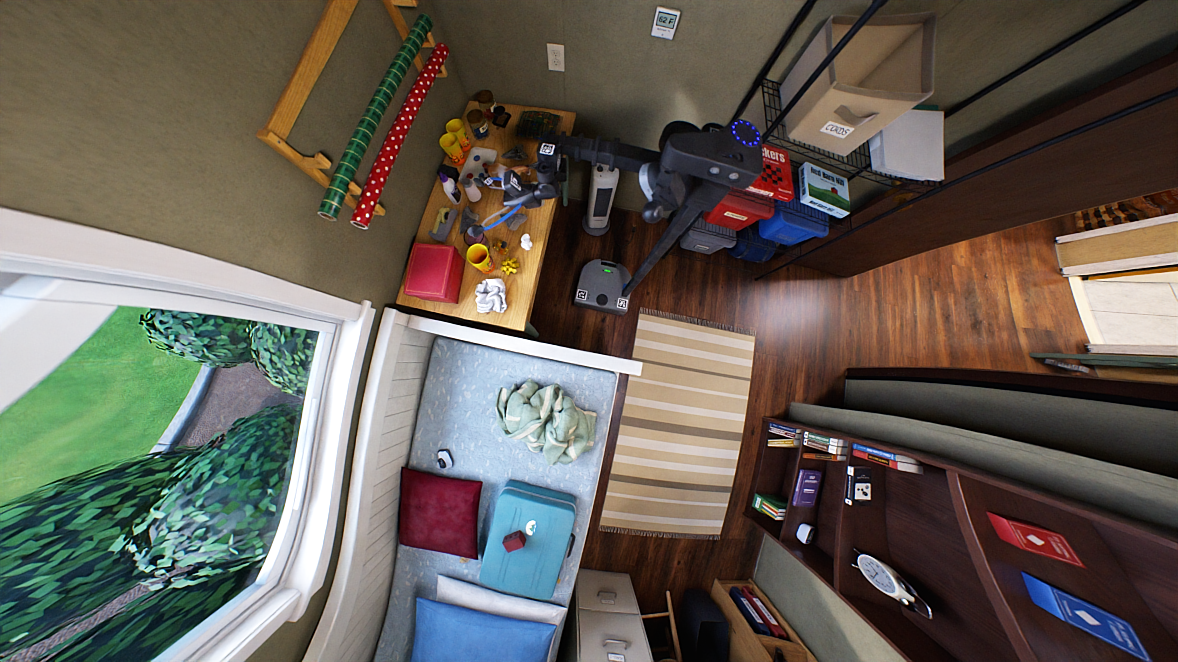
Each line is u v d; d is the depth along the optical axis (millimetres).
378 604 993
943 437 865
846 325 1834
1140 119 763
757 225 1747
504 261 1059
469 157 1150
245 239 467
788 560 1321
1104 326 1854
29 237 315
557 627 969
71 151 329
